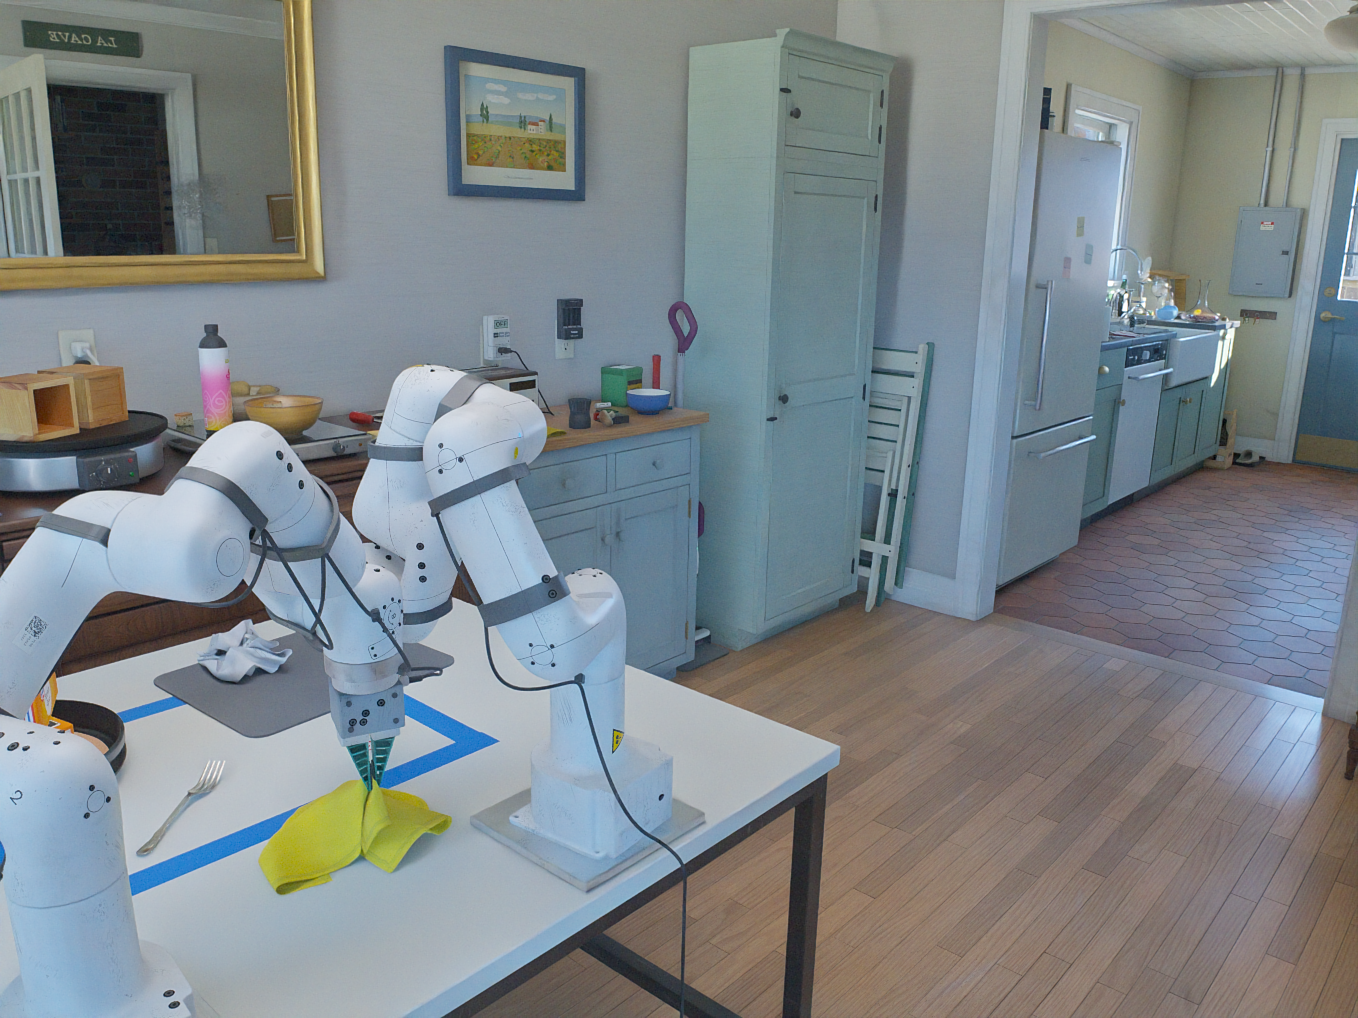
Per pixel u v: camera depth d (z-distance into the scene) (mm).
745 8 3396
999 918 2152
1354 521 5338
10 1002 750
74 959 721
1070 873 2309
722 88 3139
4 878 713
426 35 2553
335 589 960
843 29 3763
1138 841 2436
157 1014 747
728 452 3380
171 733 1349
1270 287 6543
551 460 2634
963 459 3763
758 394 3259
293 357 2455
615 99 3053
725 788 1256
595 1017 1854
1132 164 6136
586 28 2922
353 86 2436
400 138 2555
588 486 2749
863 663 3433
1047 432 4043
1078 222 3905
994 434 3662
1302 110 6324
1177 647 3618
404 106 2546
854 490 3734
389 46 2484
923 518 3914
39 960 716
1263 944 2071
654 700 1486
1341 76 6152
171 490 819
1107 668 3431
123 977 752
